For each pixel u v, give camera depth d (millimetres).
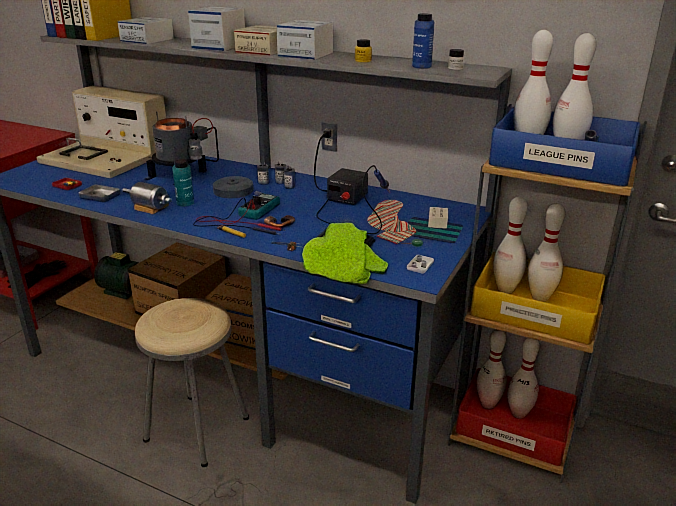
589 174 1822
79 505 2211
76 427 2560
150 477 2330
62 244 3629
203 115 2779
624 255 2197
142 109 2711
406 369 1975
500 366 2479
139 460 2405
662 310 2327
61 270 3379
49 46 3019
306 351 2137
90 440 2495
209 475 2342
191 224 2207
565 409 2535
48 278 3301
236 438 2515
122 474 2341
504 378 2494
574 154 1817
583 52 1860
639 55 1929
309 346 2121
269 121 2638
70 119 3166
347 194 2341
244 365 2599
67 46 2967
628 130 1994
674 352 2374
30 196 2442
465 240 2108
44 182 2563
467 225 2215
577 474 2355
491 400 2523
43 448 2453
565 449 2390
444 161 2366
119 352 3018
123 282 2978
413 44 2078
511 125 2138
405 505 2226
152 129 2771
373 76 2349
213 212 2301
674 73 1960
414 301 1853
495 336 2418
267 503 2230
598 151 1784
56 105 3169
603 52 1971
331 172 2608
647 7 1866
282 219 2219
